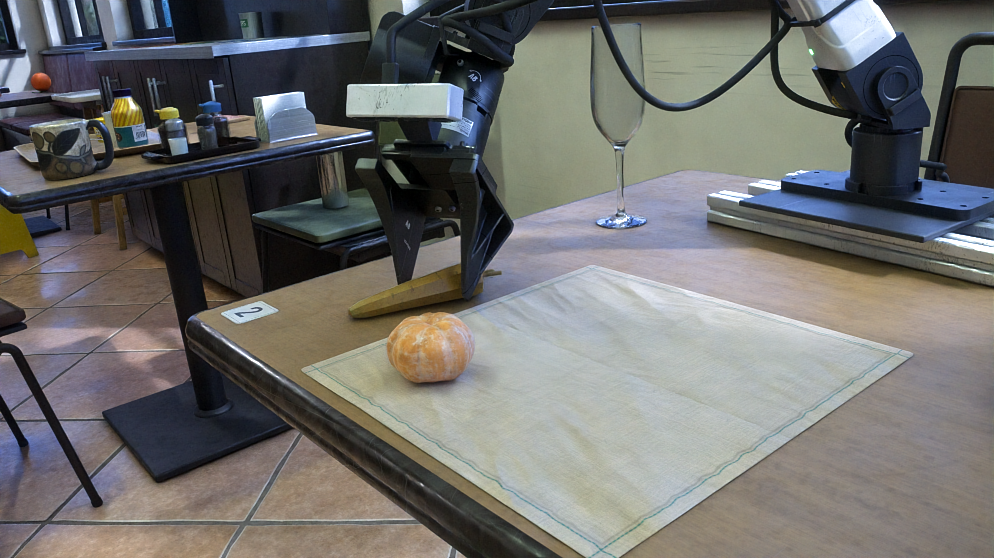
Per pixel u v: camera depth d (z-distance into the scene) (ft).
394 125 7.634
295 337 2.099
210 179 8.881
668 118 5.976
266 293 2.462
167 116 5.184
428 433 1.563
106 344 8.563
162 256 11.802
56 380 7.745
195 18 12.070
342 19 8.462
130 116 5.607
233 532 5.197
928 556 1.127
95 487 5.836
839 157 5.029
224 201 8.754
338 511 5.342
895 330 1.865
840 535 1.186
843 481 1.315
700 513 1.264
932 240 2.177
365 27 8.660
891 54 2.302
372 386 1.781
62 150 4.731
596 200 3.292
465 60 2.254
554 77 6.778
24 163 5.606
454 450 1.496
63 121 4.950
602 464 1.414
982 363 1.673
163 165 5.022
